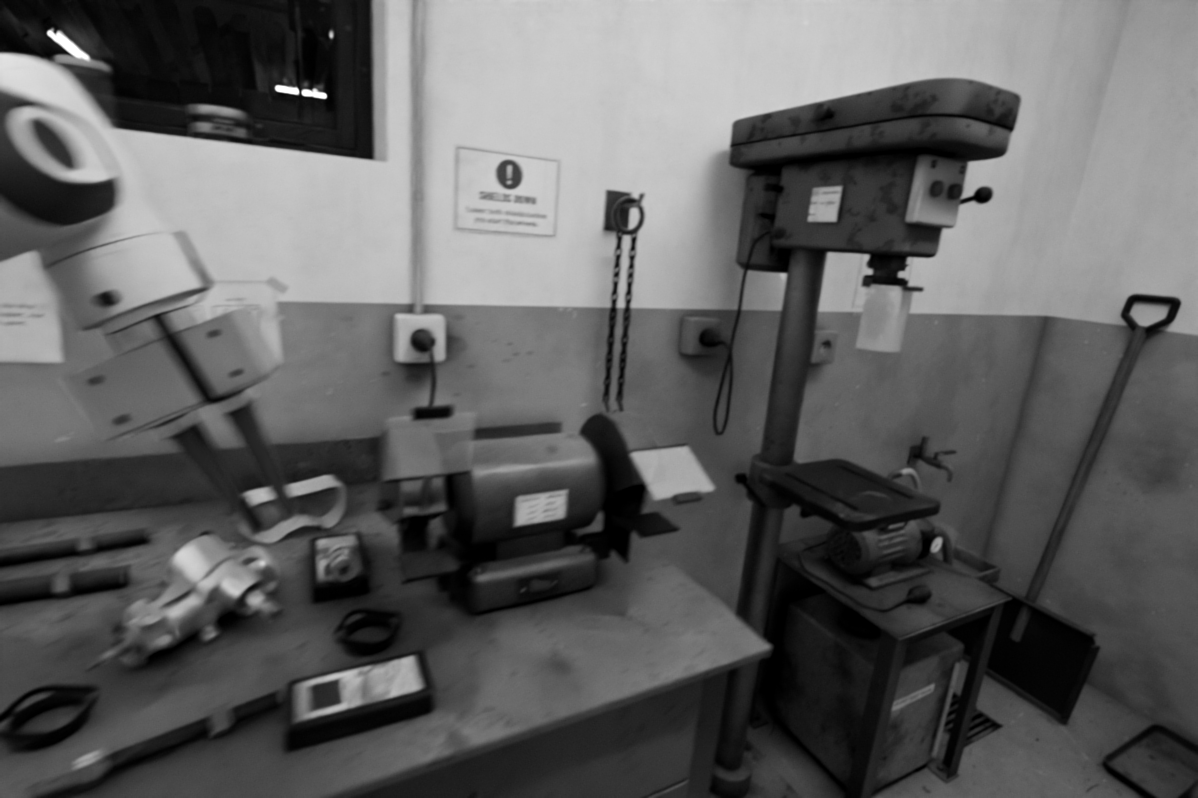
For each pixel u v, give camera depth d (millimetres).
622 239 1251
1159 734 1819
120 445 938
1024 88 1722
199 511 947
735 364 1482
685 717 722
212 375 464
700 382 1445
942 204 947
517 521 736
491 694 617
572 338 1255
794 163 1118
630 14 1138
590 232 1213
